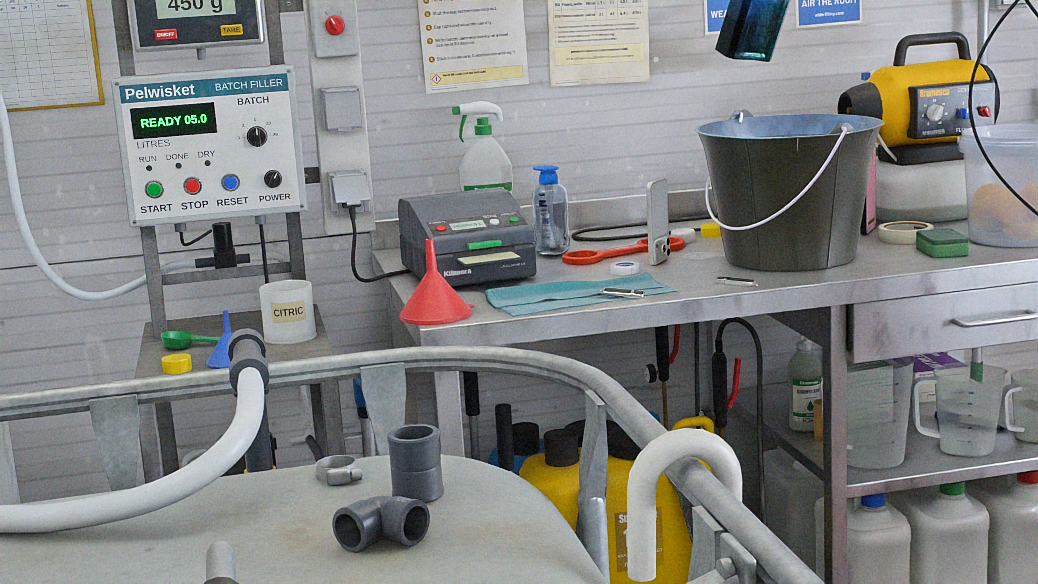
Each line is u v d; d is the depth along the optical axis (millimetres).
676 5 2757
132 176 2303
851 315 2257
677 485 736
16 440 2652
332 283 2724
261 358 918
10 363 2618
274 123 2336
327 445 2273
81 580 749
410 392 2725
